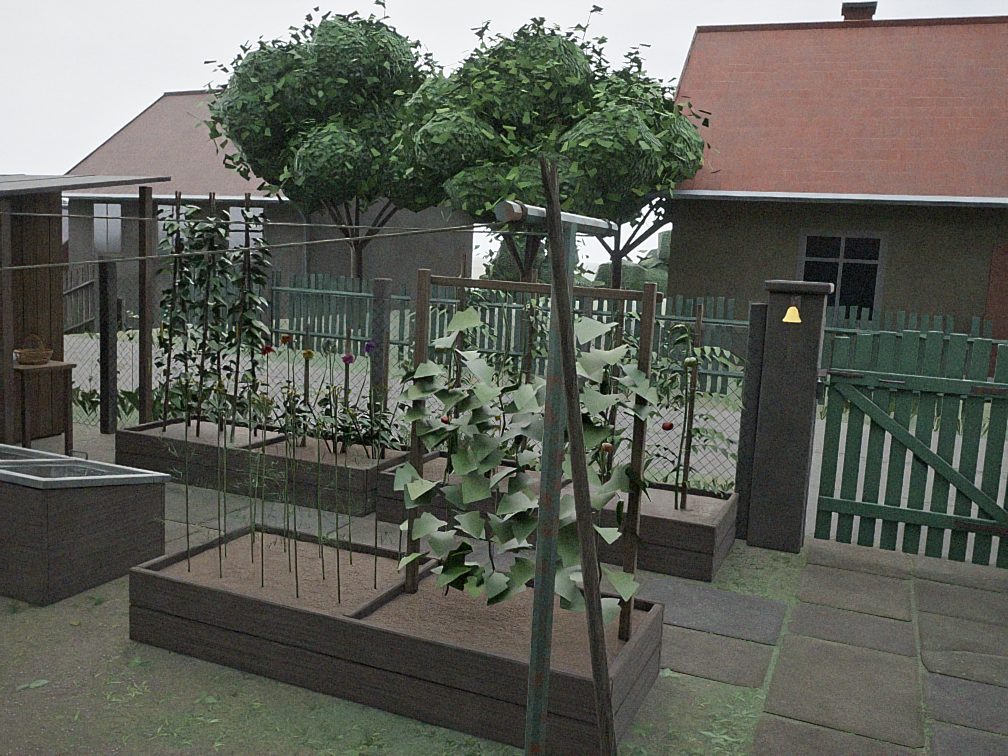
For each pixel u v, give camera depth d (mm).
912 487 5007
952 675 3678
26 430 5958
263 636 3338
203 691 3232
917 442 4948
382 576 3736
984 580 4870
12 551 3924
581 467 1696
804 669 3660
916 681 3609
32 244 6804
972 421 4856
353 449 6077
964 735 3197
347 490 5446
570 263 1851
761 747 3043
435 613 3379
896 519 5029
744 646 3857
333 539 4077
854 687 3524
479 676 2990
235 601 3374
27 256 6774
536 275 5241
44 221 6883
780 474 5150
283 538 4159
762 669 3647
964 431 4876
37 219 6825
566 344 1685
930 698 3467
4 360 5634
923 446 4938
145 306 6670
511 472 3223
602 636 1716
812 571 4870
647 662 3325
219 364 6334
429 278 3416
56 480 3870
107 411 7313
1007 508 4831
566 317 1684
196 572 3666
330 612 3337
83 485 4006
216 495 5741
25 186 5863
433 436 3321
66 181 6327
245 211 5931
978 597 4603
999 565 4874
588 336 3014
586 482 1701
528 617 3389
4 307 5597
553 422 1891
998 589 4740
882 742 3122
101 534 4142
